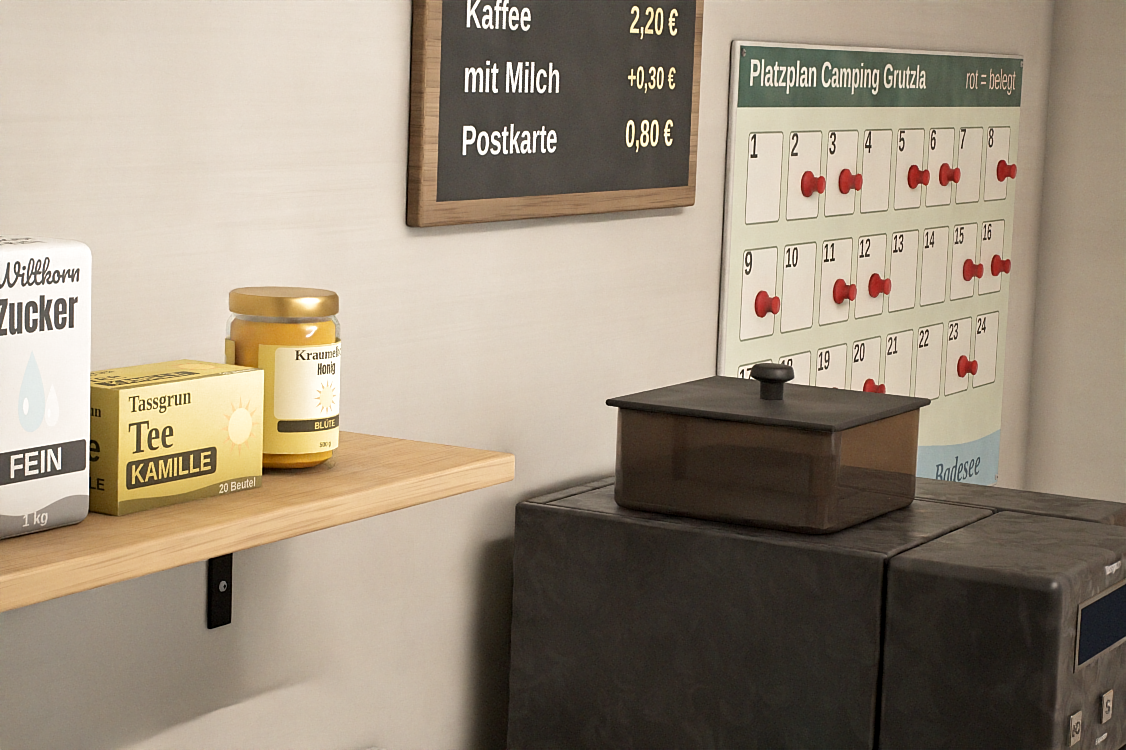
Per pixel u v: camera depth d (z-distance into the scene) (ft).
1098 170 10.533
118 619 5.458
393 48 6.183
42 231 5.116
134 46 5.313
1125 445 10.591
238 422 4.990
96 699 5.419
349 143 6.055
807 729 6.229
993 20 9.921
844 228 8.733
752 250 8.083
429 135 6.271
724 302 7.951
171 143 5.455
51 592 4.267
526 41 6.642
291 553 6.012
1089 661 6.113
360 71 6.066
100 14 5.207
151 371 4.942
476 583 6.799
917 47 9.238
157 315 5.472
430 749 6.672
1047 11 10.483
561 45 6.808
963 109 9.648
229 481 4.984
